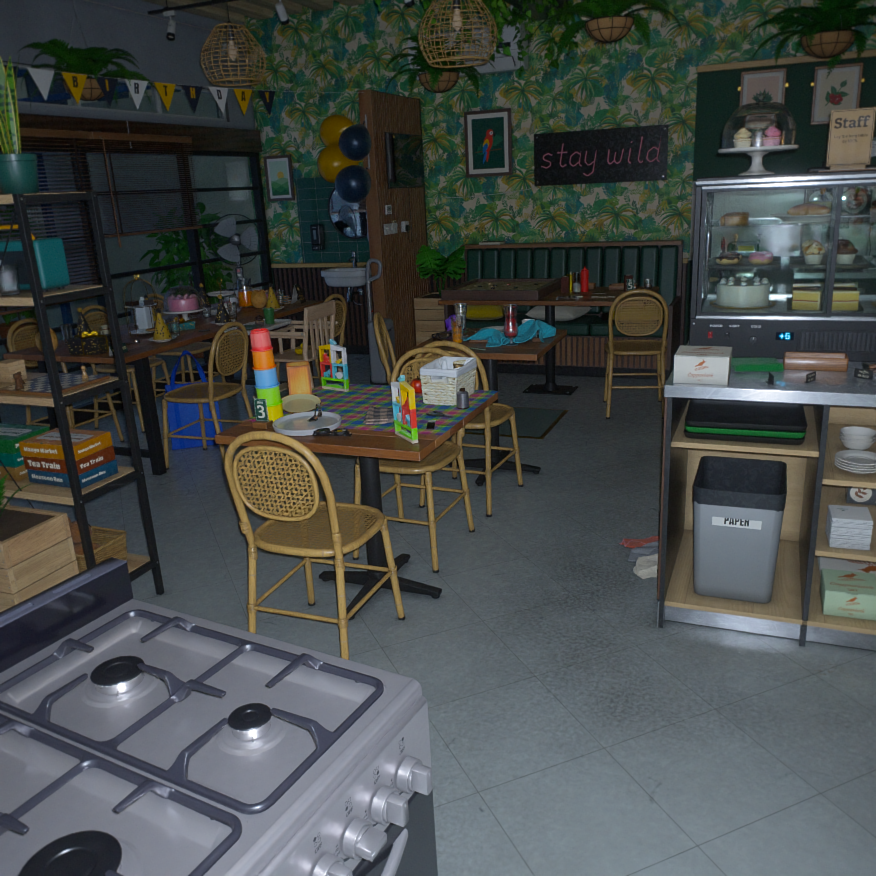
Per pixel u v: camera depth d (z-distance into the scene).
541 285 6.125
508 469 4.534
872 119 2.951
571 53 6.464
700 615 2.884
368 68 7.127
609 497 4.106
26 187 2.729
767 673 2.601
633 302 5.180
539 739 2.349
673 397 2.662
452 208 7.225
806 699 2.463
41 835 0.882
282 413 2.985
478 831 2.025
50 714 1.047
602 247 6.766
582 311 6.672
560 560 3.452
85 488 2.987
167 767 0.979
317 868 0.891
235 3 6.216
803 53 5.871
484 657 2.772
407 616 3.064
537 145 6.754
